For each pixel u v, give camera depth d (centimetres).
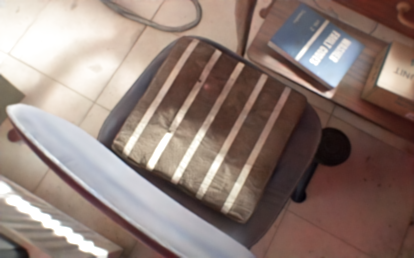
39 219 84.5
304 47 120.6
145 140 80.5
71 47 144.0
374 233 127.7
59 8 148.7
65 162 46.0
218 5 151.7
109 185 46.0
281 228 127.1
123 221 44.3
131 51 144.3
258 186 78.3
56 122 54.4
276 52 123.1
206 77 85.1
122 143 80.6
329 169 133.6
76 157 47.1
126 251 123.2
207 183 77.9
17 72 140.2
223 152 80.3
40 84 139.1
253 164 79.1
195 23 146.5
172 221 46.8
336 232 127.3
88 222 125.5
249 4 89.7
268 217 81.0
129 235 124.7
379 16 74.8
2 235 51.2
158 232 44.0
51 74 140.5
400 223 129.0
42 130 48.0
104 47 144.5
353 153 135.6
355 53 120.7
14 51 142.6
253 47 123.4
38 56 142.4
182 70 84.9
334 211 129.4
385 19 74.7
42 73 140.9
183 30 146.1
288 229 127.1
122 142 80.6
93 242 91.3
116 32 146.6
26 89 138.4
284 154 84.1
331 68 118.8
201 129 81.4
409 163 135.3
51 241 69.7
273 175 82.7
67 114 136.2
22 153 131.4
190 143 80.3
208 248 45.2
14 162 130.4
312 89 119.8
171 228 45.0
